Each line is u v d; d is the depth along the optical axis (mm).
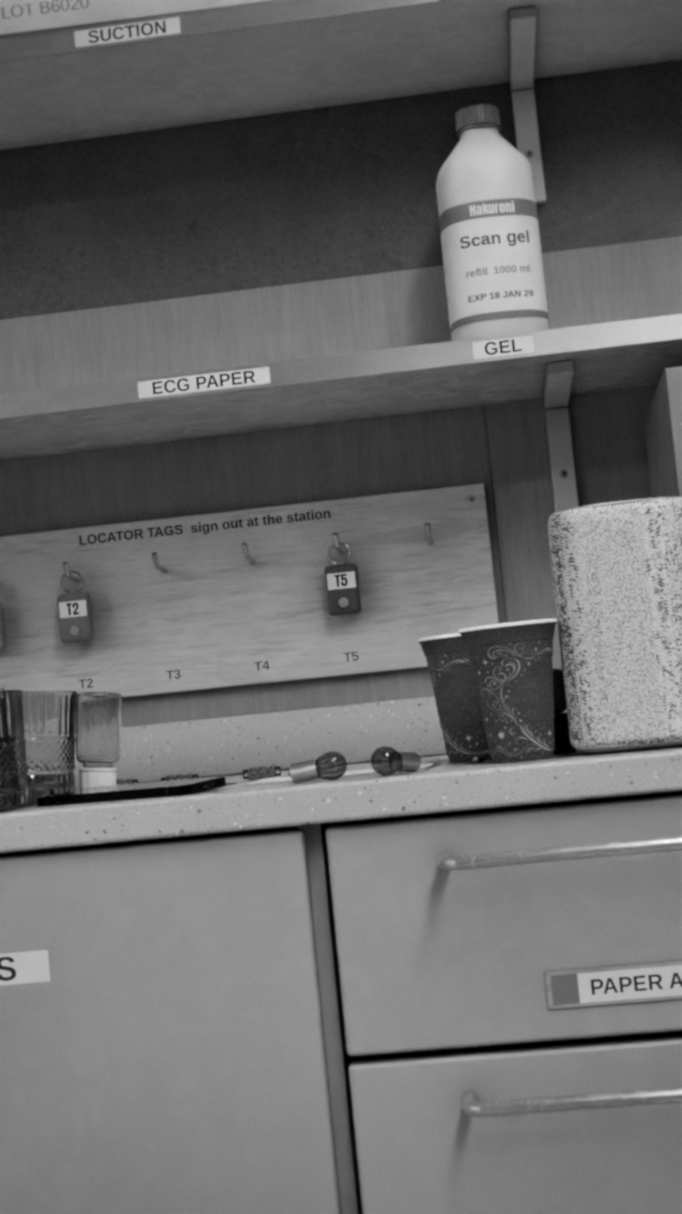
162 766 1796
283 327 1827
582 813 1325
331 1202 1330
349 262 1823
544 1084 1318
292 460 1819
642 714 1358
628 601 1364
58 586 1824
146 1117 1348
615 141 1800
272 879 1347
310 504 1800
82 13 1642
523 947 1325
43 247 1859
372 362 1571
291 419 1767
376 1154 1328
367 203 1824
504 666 1379
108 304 1848
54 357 1851
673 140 1794
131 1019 1353
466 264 1645
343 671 1788
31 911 1366
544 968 1322
